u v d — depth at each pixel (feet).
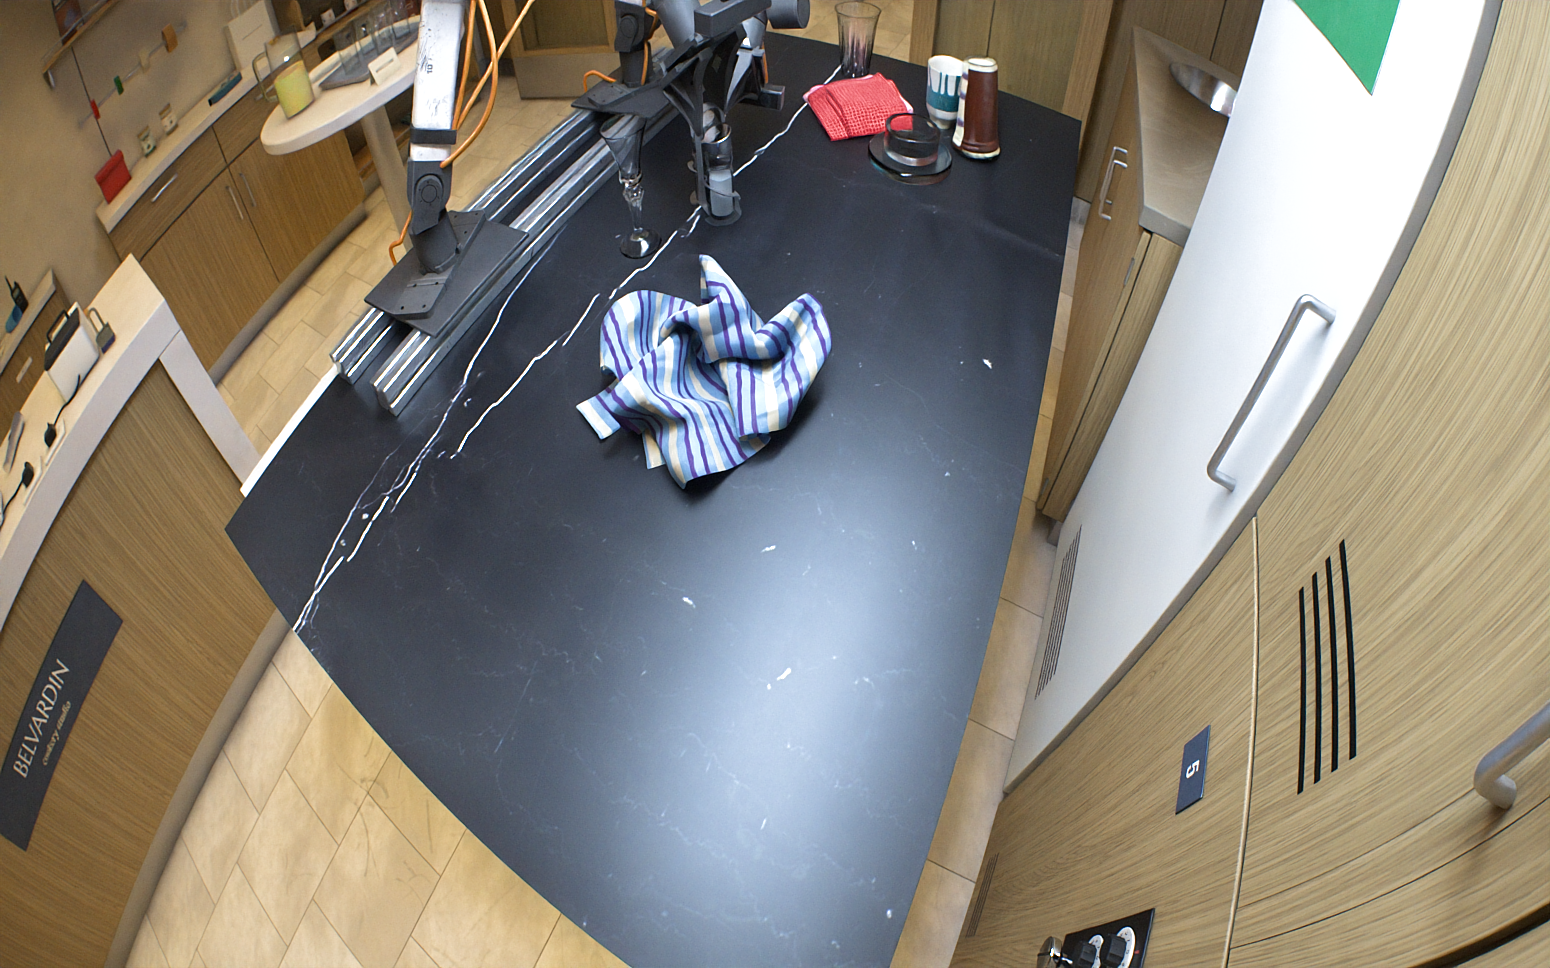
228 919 3.318
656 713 1.681
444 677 1.719
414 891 3.760
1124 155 4.591
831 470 2.110
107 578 2.754
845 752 1.620
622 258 2.757
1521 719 0.354
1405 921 0.474
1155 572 2.343
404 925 3.612
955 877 3.909
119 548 2.850
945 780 1.568
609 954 3.657
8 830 1.536
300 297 7.682
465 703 1.679
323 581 1.882
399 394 2.279
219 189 5.808
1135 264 3.344
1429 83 0.719
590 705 1.690
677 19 2.300
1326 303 1.276
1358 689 0.823
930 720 1.658
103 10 3.347
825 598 1.863
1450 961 0.357
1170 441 2.594
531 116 10.058
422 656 1.751
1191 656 1.735
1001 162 3.234
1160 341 3.186
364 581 1.887
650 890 1.429
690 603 1.860
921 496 2.049
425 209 2.249
